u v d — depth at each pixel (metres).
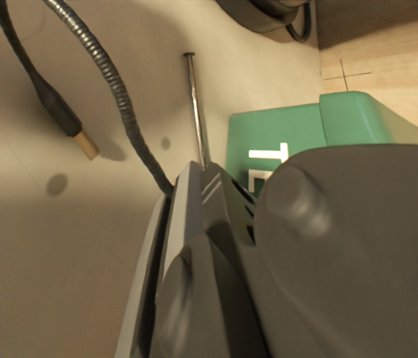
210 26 0.187
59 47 0.105
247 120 0.149
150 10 0.150
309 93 0.264
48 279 0.083
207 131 0.147
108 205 0.098
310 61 0.299
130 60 0.127
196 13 0.181
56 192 0.088
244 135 0.145
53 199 0.087
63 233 0.087
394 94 0.260
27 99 0.091
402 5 0.315
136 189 0.107
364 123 0.103
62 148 0.093
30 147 0.087
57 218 0.087
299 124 0.123
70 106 0.100
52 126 0.094
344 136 0.105
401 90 0.260
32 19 0.102
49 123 0.093
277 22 0.216
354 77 0.290
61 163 0.092
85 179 0.095
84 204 0.092
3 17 0.072
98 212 0.095
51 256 0.084
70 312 0.085
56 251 0.085
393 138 0.102
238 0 0.193
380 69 0.280
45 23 0.105
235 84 0.183
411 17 0.301
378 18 0.320
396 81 0.266
